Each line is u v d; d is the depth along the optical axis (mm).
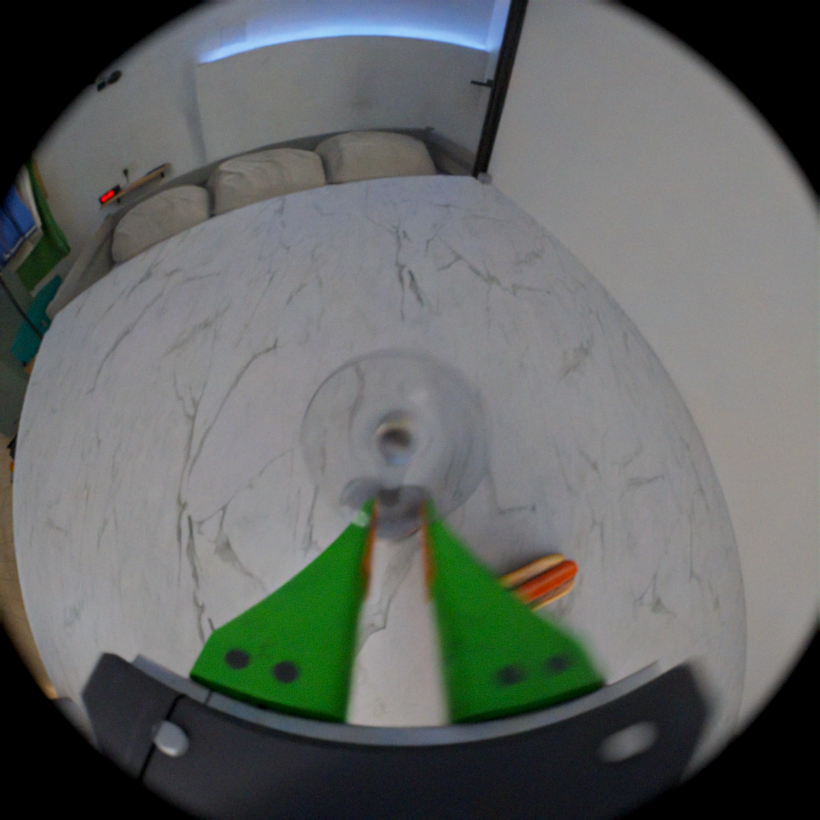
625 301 462
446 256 470
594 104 264
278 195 1161
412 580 263
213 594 228
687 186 221
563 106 325
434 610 61
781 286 139
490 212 572
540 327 418
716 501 317
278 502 282
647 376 408
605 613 249
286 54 593
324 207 527
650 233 342
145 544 234
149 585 213
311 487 293
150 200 873
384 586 258
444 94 1103
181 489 271
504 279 459
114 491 250
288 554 261
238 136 966
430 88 1049
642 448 347
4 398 602
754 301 201
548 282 473
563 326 427
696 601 243
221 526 262
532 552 281
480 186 646
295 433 315
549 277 481
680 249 300
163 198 892
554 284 473
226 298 395
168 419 304
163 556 234
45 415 263
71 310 378
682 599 248
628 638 231
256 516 273
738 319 242
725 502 317
